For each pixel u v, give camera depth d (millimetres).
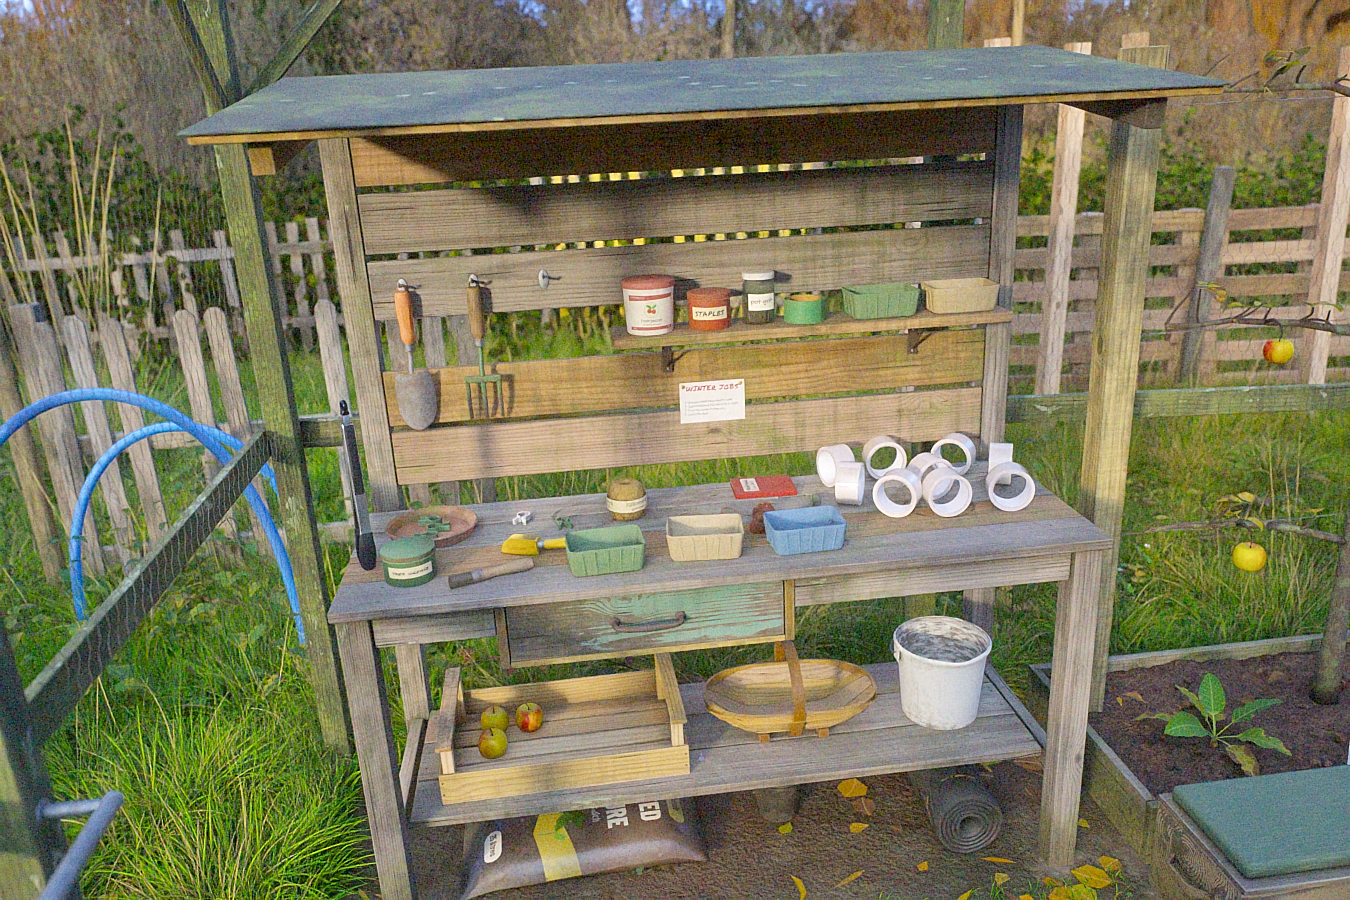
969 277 2344
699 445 2391
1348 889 1951
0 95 11692
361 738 1980
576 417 2346
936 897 2205
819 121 2194
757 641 2031
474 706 2467
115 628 1545
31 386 3491
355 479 1968
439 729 2191
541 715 2399
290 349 7224
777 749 2302
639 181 2187
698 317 2184
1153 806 2240
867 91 1684
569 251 2215
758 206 2235
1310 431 4845
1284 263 7677
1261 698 2679
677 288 2269
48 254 7727
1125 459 2413
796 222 2256
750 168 9462
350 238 2152
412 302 2209
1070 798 2238
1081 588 2072
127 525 3629
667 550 2068
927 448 2612
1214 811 2055
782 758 2270
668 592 1973
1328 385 2769
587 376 2307
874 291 2299
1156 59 2128
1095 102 1857
